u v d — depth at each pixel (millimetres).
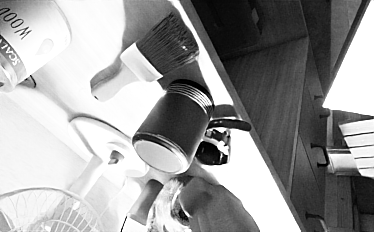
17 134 575
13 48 248
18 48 252
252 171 396
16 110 579
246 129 301
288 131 639
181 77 299
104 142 482
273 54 981
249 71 980
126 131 464
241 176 422
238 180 436
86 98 429
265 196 442
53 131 620
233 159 391
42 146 616
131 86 352
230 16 825
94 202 715
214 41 919
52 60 381
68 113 505
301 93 739
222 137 325
